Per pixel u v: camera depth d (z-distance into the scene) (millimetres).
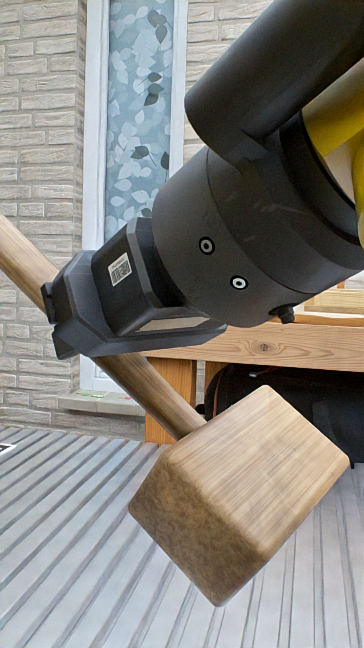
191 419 338
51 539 662
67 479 827
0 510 721
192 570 288
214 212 228
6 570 571
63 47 1882
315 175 207
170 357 1101
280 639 493
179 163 1886
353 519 719
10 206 1985
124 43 1942
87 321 285
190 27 1766
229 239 228
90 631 478
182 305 276
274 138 215
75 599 525
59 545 628
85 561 606
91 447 979
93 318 288
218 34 1745
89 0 1919
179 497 282
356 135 179
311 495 303
